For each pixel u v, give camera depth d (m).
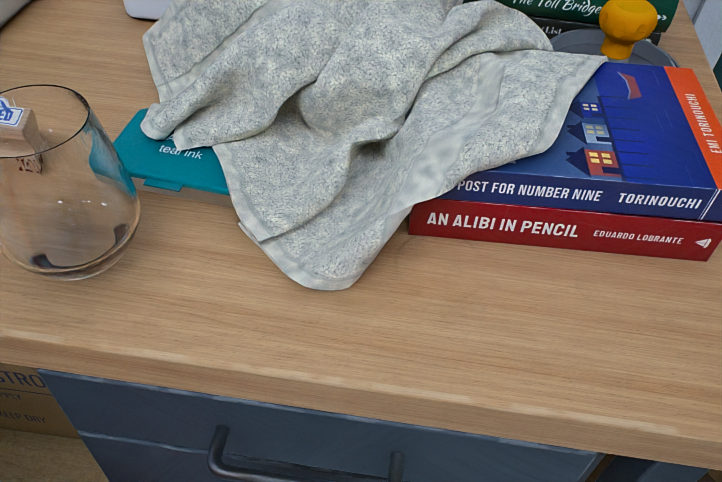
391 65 0.425
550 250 0.445
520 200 0.416
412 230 0.446
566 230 0.432
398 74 0.425
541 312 0.409
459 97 0.443
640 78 0.477
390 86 0.428
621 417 0.361
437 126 0.406
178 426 0.513
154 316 0.395
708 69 0.612
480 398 0.366
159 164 0.463
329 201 0.443
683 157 0.416
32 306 0.396
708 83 0.596
